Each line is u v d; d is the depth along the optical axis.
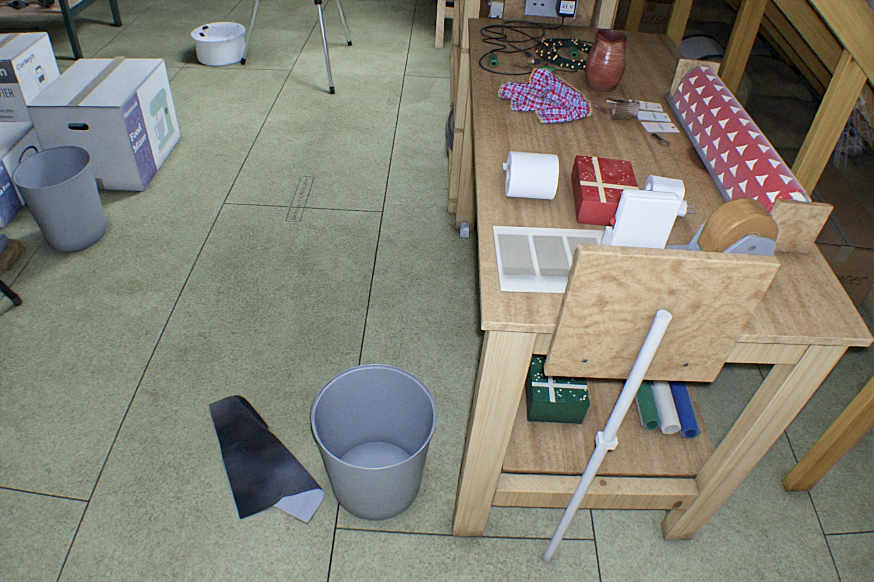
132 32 3.504
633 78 1.455
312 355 1.713
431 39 3.523
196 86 2.956
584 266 0.723
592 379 1.388
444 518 1.367
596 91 1.383
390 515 1.347
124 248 2.018
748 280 0.728
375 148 2.564
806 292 0.893
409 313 1.853
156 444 1.468
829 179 2.015
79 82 2.167
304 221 2.170
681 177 1.122
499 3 2.009
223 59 3.129
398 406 1.404
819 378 0.914
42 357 1.647
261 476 1.419
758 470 1.476
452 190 2.169
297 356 1.707
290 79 3.041
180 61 3.183
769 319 0.846
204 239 2.072
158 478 1.399
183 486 1.388
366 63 3.222
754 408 1.009
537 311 0.840
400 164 2.478
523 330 0.831
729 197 1.064
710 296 0.749
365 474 1.172
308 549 1.295
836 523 1.358
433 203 2.285
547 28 1.680
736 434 1.062
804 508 1.392
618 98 1.363
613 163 1.052
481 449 1.076
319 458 1.469
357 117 2.763
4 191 2.051
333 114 2.776
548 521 1.369
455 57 2.448
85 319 1.766
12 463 1.389
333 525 1.341
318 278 1.951
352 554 1.293
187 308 1.824
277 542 1.303
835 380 1.706
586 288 0.748
